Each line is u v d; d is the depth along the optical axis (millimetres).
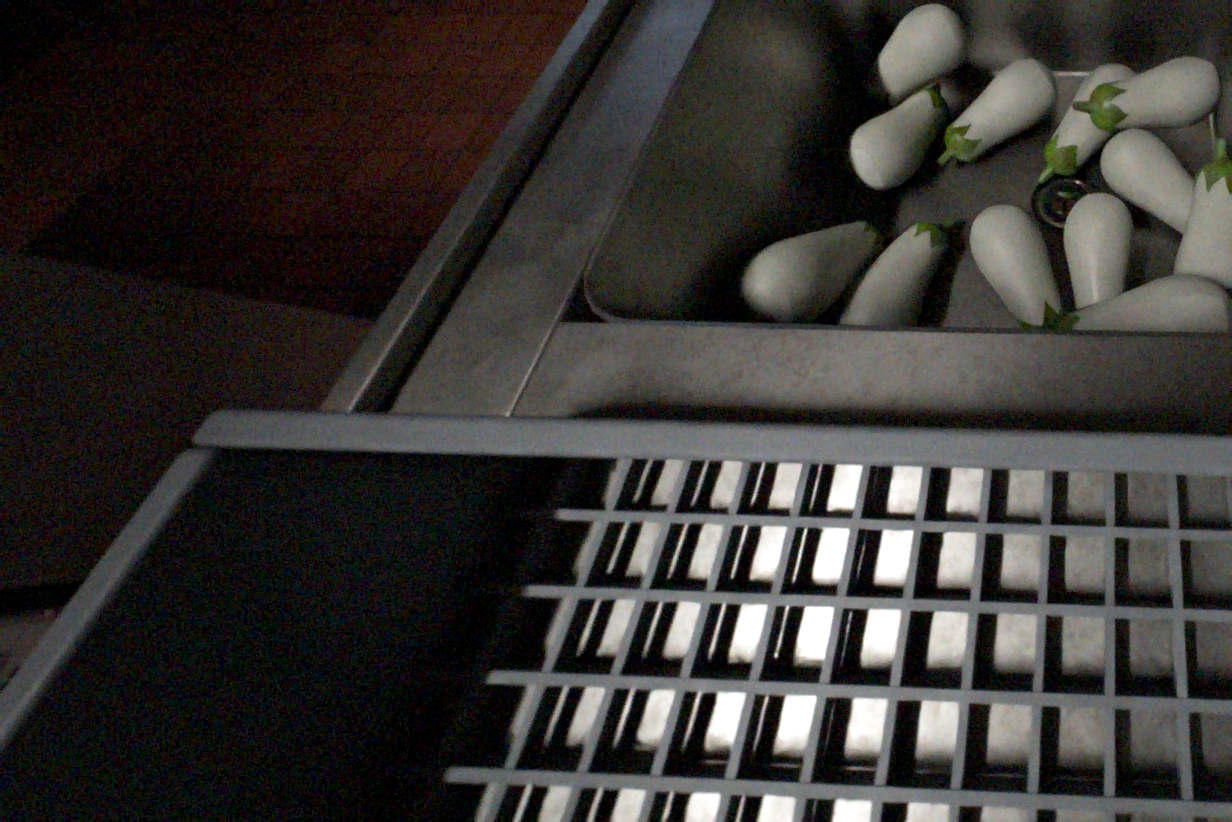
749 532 223
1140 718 194
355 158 1388
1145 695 187
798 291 378
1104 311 387
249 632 155
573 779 178
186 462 146
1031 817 173
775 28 439
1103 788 179
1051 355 256
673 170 337
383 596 184
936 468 234
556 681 191
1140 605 201
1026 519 224
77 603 131
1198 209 439
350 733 176
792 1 462
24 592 757
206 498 147
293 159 1390
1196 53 595
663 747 182
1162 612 197
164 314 761
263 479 157
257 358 847
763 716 196
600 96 337
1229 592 211
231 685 152
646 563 219
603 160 314
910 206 550
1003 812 183
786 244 394
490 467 216
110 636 133
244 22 1638
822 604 200
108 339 718
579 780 178
